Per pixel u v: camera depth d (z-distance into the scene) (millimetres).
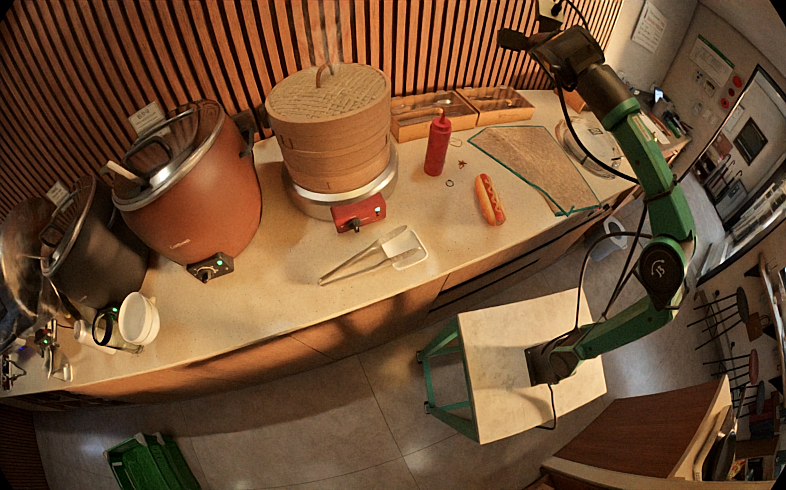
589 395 457
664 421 546
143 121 380
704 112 911
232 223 496
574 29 180
